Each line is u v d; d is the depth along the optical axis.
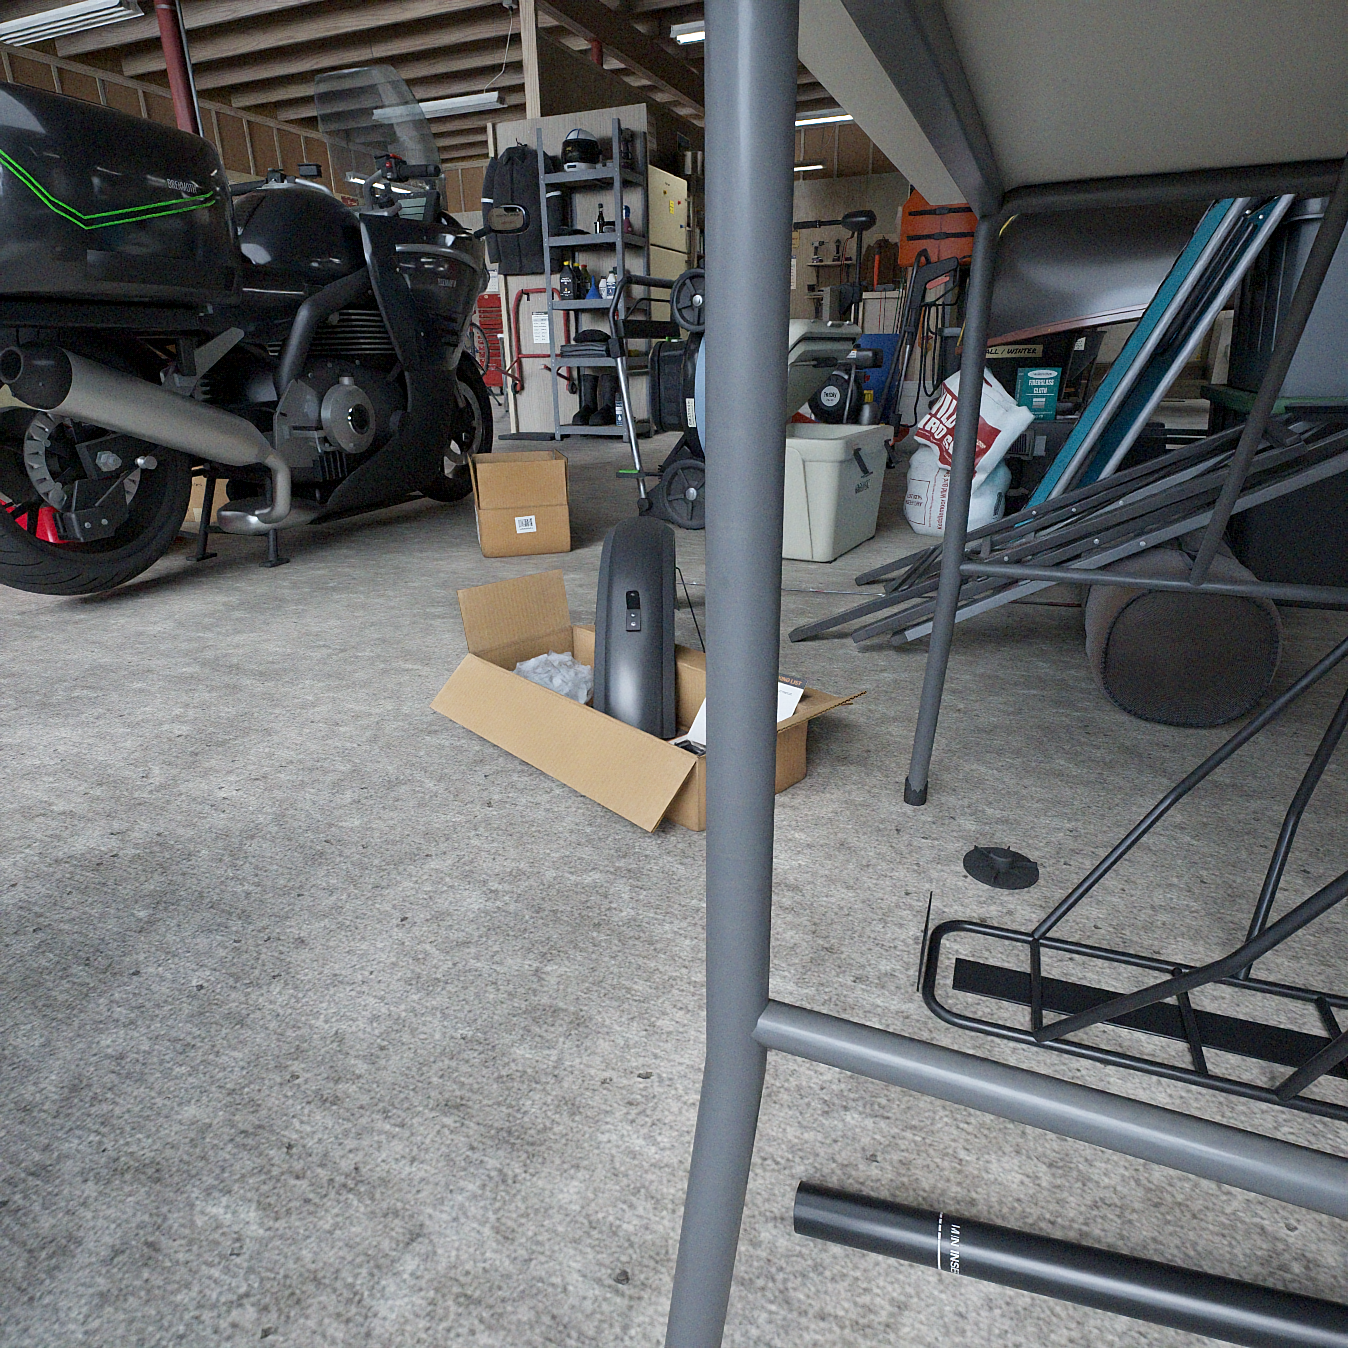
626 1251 0.547
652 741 1.030
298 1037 0.725
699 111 8.506
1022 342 3.465
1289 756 1.187
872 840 1.001
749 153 0.199
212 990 0.780
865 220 4.599
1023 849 0.978
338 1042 0.719
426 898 0.908
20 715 1.397
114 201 1.518
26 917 0.888
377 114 7.053
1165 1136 0.248
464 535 2.742
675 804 1.031
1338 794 1.085
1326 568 1.796
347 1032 0.729
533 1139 0.627
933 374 3.816
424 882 0.935
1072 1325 0.502
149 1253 0.551
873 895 0.900
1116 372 2.078
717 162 0.203
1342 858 0.951
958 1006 0.747
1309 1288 0.519
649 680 1.231
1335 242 0.551
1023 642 1.663
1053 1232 0.555
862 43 0.414
